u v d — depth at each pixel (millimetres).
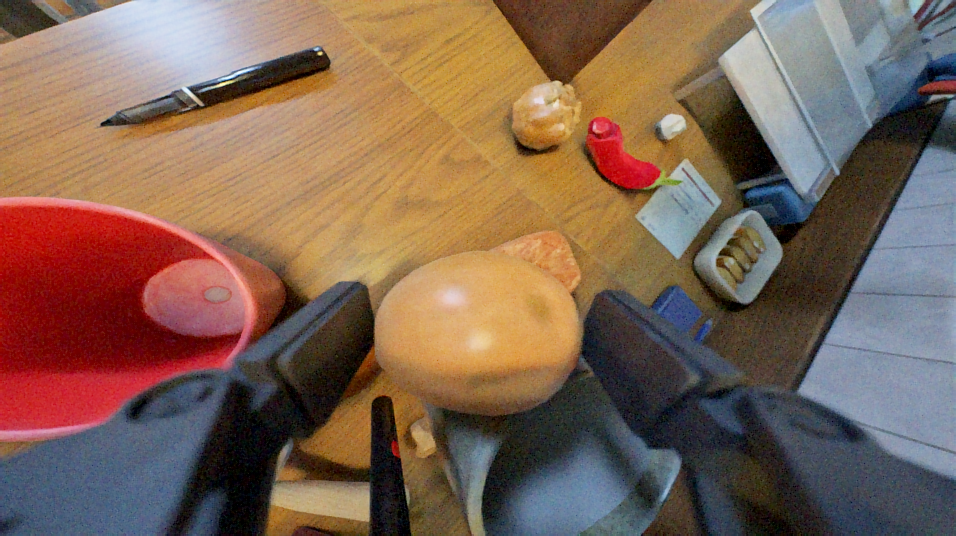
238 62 177
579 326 74
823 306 306
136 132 160
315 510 167
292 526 193
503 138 249
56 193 149
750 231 365
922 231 312
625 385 61
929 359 231
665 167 329
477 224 241
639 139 312
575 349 70
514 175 253
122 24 157
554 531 122
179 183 168
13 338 105
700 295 358
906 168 380
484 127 242
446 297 59
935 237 299
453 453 106
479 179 241
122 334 140
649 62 316
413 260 221
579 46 226
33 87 146
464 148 235
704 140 356
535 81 260
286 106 187
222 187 175
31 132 146
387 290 214
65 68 150
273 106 185
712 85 360
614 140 248
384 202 212
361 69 204
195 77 170
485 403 60
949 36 591
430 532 229
